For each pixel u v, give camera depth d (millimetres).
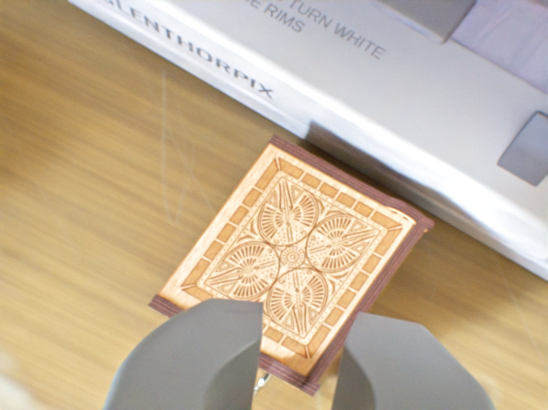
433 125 290
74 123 347
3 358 337
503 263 350
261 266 307
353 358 221
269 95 314
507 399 345
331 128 311
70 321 340
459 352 346
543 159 289
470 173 289
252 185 309
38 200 344
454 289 348
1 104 347
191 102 350
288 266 307
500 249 337
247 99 335
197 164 348
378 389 207
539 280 350
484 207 300
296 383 300
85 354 339
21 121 347
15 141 346
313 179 311
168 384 200
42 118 347
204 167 348
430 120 290
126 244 344
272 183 310
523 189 290
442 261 349
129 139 348
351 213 310
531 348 347
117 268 343
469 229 335
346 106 290
